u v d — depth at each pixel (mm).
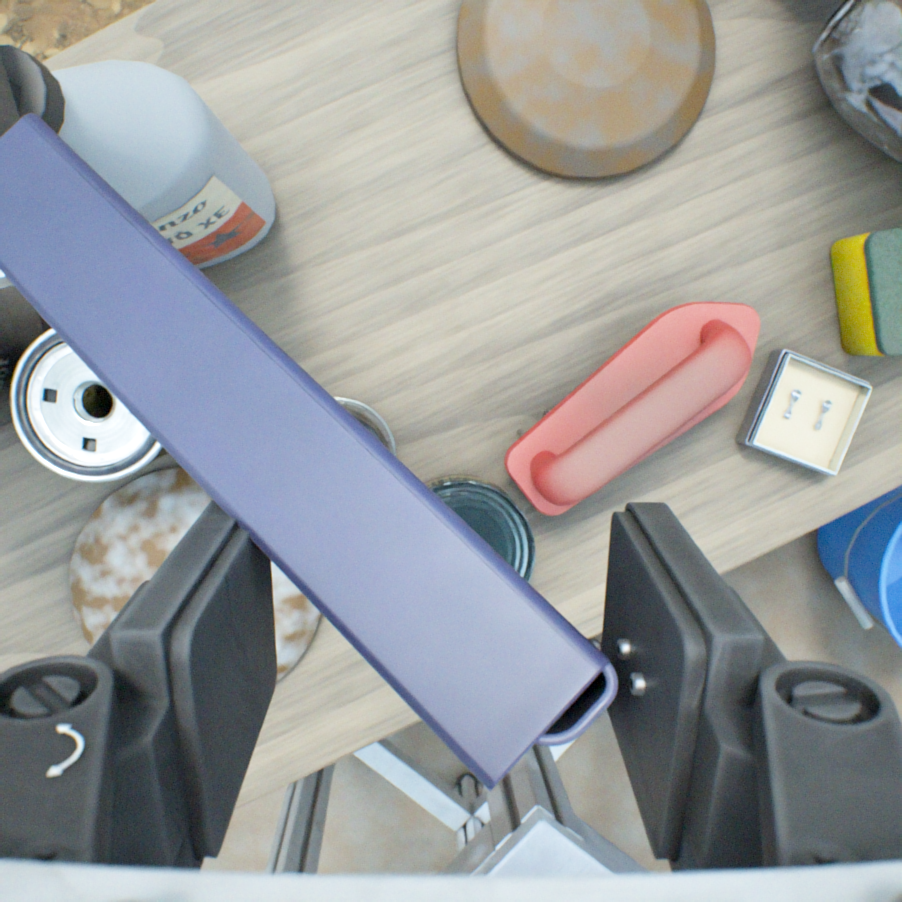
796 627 1341
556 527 489
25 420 373
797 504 496
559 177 460
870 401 490
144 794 75
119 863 74
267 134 447
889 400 491
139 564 451
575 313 471
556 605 496
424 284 464
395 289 463
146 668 78
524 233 463
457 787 1316
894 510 1108
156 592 85
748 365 407
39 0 1134
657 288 472
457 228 460
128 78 268
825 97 462
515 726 94
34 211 119
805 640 1345
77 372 377
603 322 473
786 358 463
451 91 449
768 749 65
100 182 120
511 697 95
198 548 95
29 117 124
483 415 477
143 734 75
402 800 1342
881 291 435
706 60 440
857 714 71
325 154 450
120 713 78
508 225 462
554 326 472
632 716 102
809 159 467
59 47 1147
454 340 469
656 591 91
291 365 109
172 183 289
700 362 397
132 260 115
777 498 495
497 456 481
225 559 96
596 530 491
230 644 95
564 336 473
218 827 90
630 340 446
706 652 80
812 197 470
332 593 100
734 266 473
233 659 96
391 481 103
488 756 93
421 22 443
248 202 380
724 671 79
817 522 499
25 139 123
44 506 469
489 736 94
